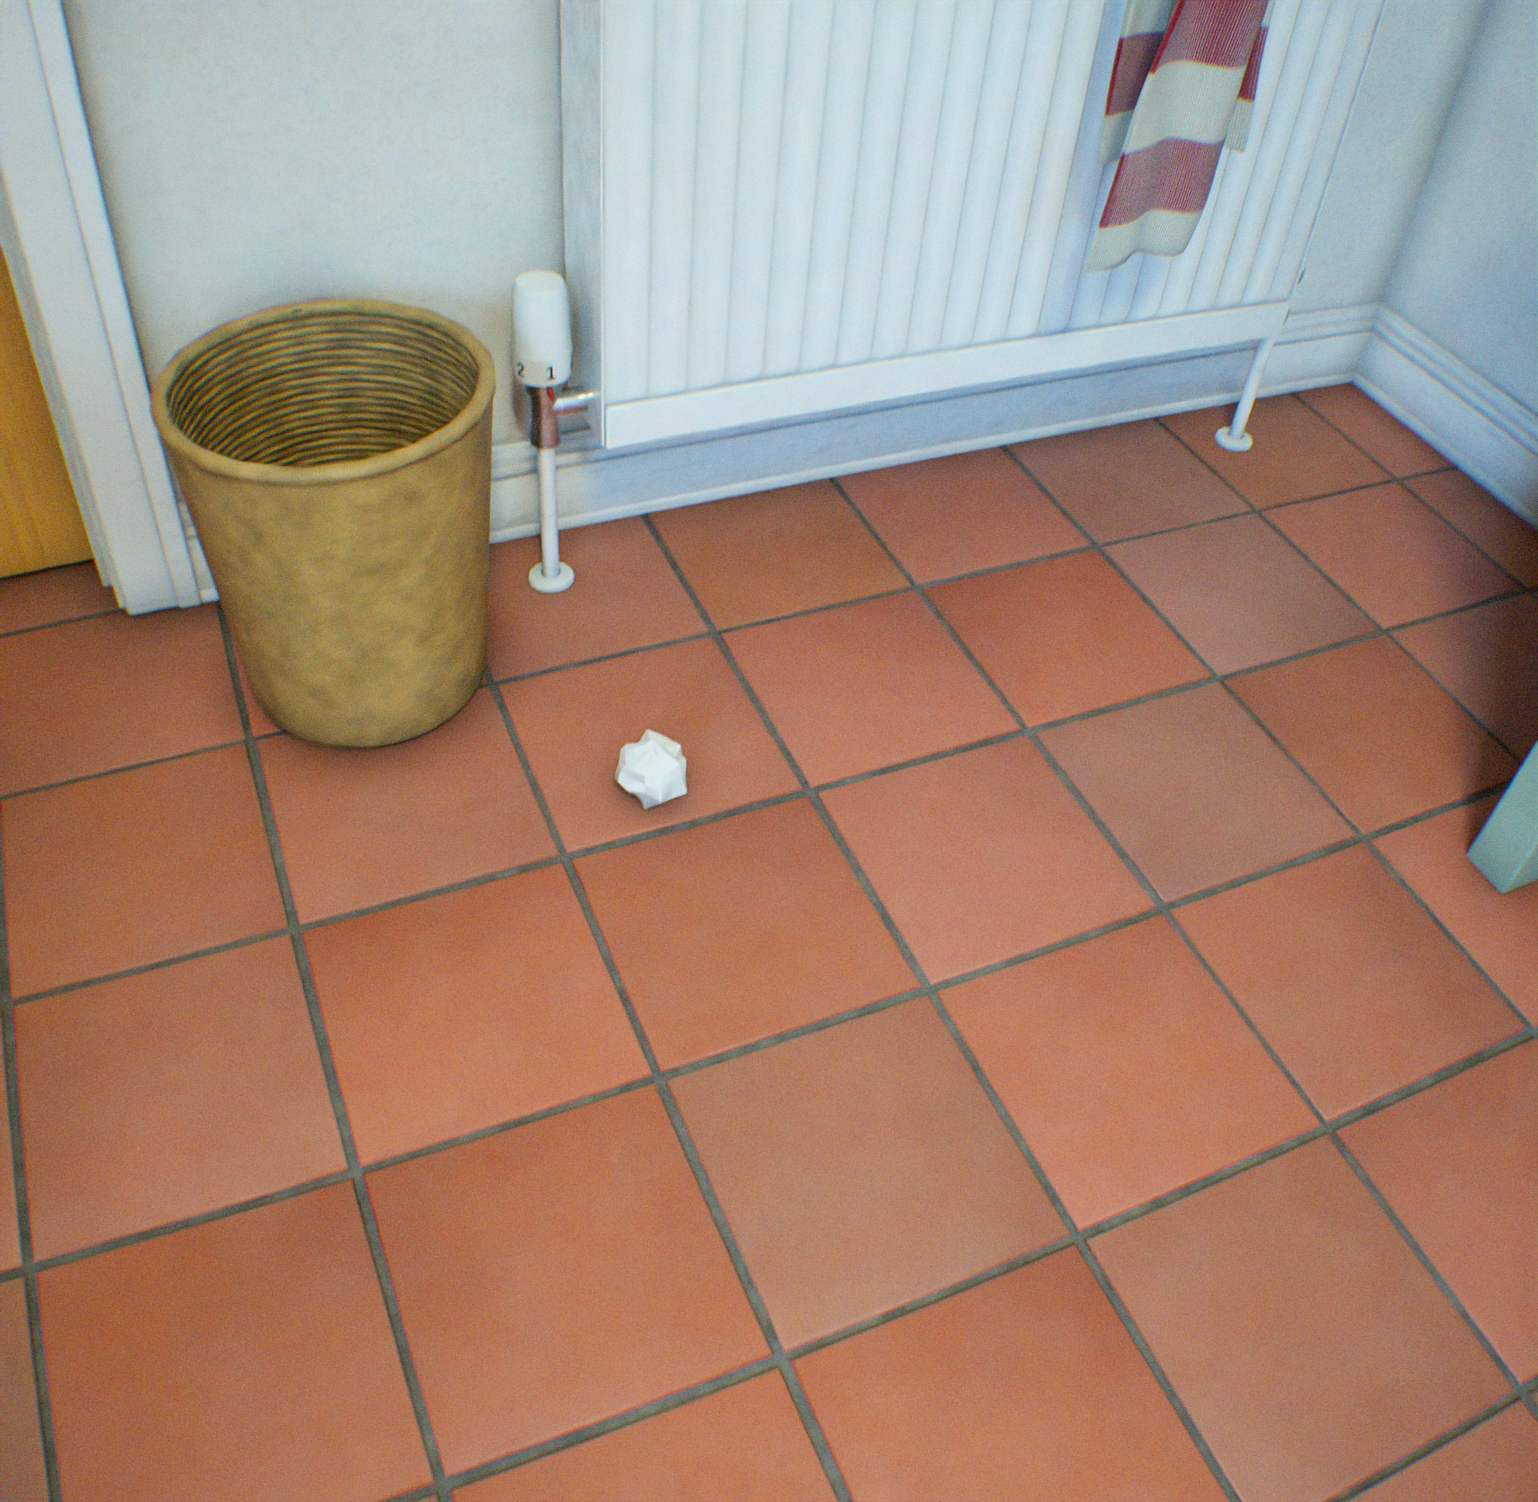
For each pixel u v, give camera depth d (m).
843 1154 0.876
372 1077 0.893
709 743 1.131
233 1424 0.729
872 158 1.053
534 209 1.112
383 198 1.056
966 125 1.059
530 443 1.257
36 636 1.173
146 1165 0.836
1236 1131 0.901
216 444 1.040
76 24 0.885
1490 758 1.174
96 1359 0.747
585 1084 0.901
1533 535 1.426
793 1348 0.786
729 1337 0.786
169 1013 0.916
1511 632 1.303
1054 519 1.383
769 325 1.123
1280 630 1.281
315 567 0.948
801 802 1.091
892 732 1.152
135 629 1.187
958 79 1.034
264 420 1.077
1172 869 1.063
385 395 1.098
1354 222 1.480
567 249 1.097
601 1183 0.851
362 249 1.077
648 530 1.329
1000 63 1.037
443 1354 0.768
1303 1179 0.877
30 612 1.195
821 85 0.990
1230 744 1.166
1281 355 1.556
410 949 0.968
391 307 1.049
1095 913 1.028
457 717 1.134
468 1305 0.789
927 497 1.396
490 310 1.158
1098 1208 0.857
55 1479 0.700
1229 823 1.101
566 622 1.226
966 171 1.089
